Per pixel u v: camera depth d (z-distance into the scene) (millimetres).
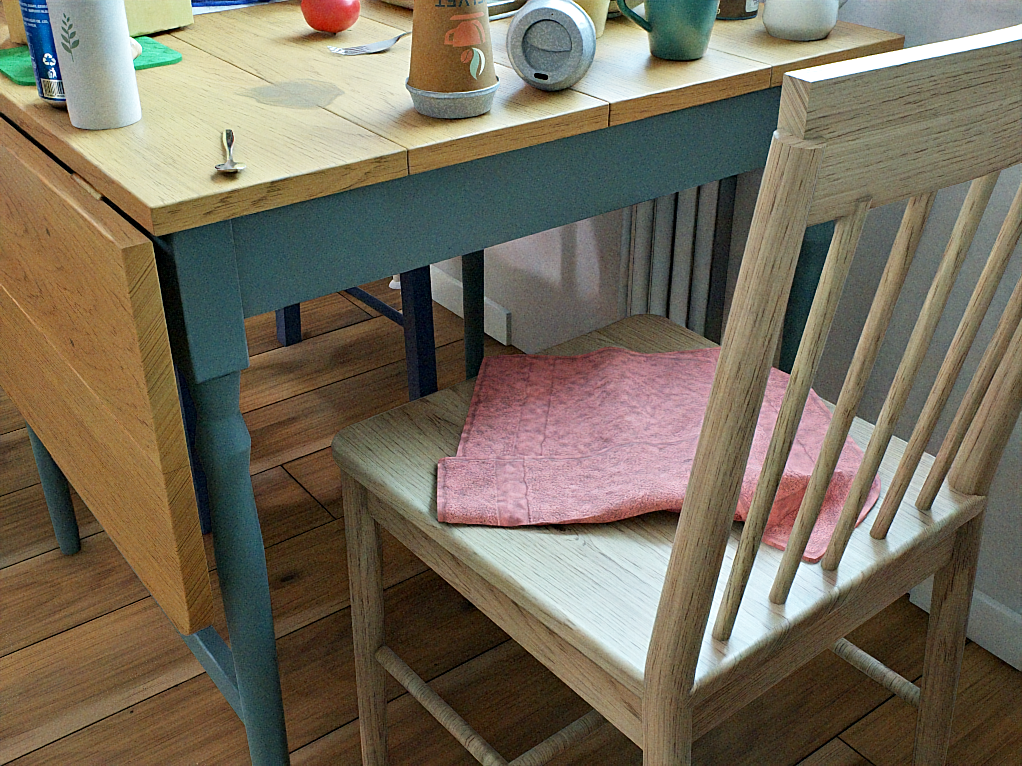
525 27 949
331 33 1168
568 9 944
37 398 1146
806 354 658
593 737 1332
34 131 930
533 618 890
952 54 587
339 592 1555
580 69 961
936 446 1440
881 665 1142
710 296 1646
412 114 926
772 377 1139
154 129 891
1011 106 635
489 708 1371
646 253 1648
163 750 1315
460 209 943
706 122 1079
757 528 745
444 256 952
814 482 778
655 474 946
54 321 975
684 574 712
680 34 1051
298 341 2180
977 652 1454
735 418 638
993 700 1383
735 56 1087
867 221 1421
